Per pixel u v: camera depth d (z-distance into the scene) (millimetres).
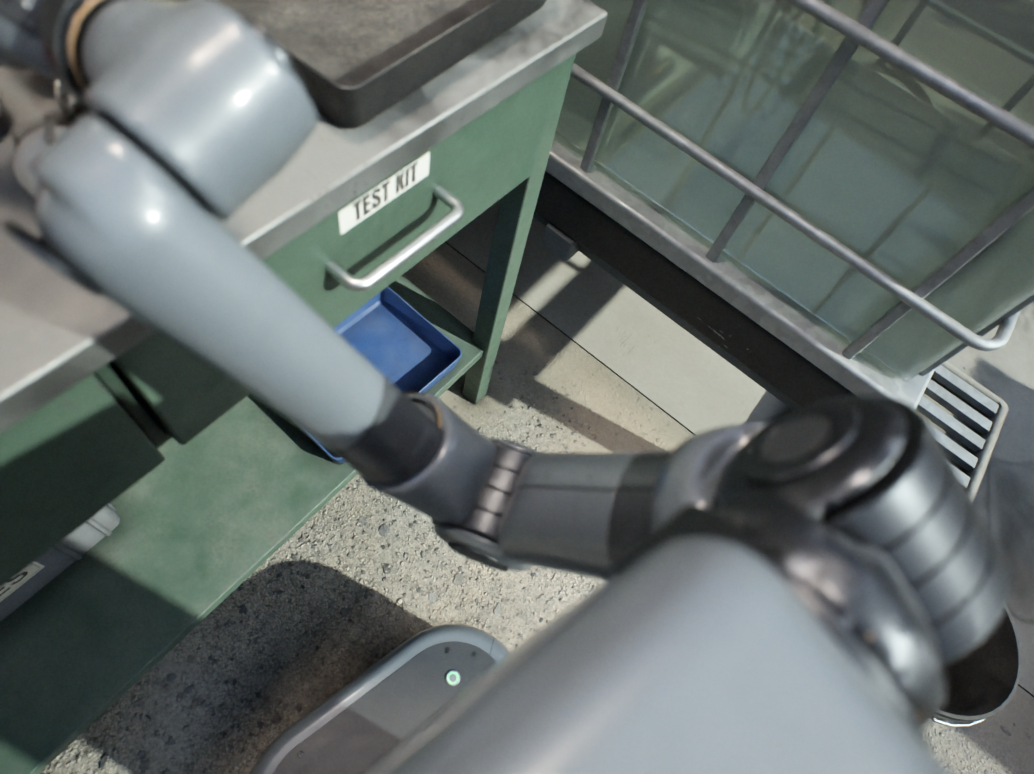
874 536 238
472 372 1326
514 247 971
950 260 731
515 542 444
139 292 274
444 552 1257
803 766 167
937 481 245
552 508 409
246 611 1141
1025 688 1338
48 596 903
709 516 248
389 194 575
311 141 508
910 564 240
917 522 238
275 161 290
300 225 488
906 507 237
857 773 169
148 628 906
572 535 393
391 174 558
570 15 659
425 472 432
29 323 392
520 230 944
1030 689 1339
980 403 1612
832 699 177
